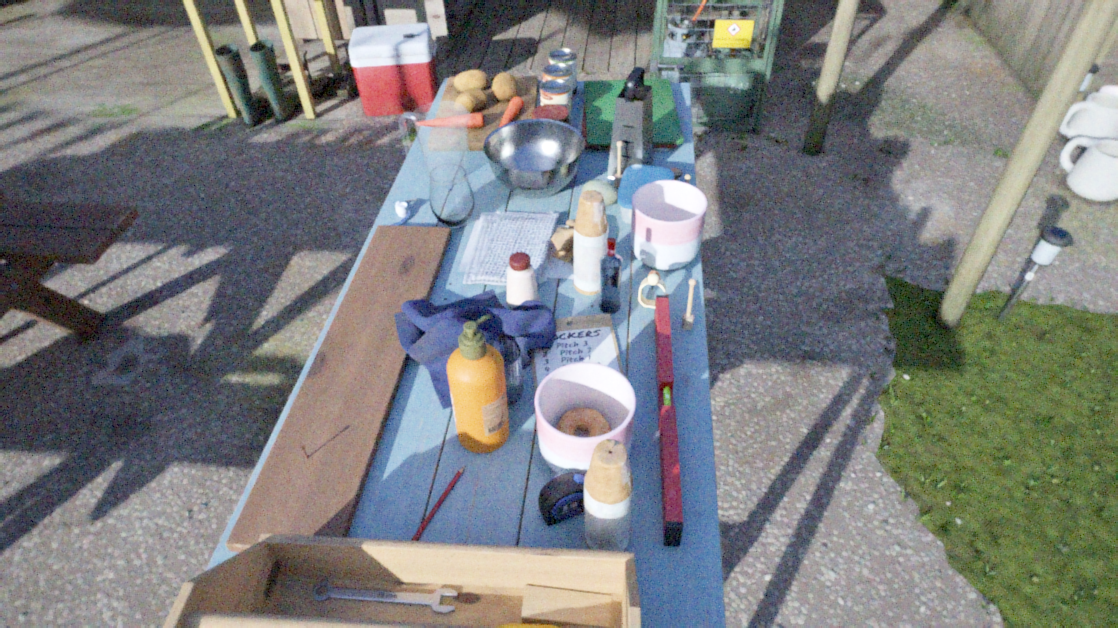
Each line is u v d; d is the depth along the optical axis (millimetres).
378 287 1310
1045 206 2736
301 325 2362
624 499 841
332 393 1126
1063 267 2474
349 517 969
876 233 2641
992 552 1721
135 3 4590
